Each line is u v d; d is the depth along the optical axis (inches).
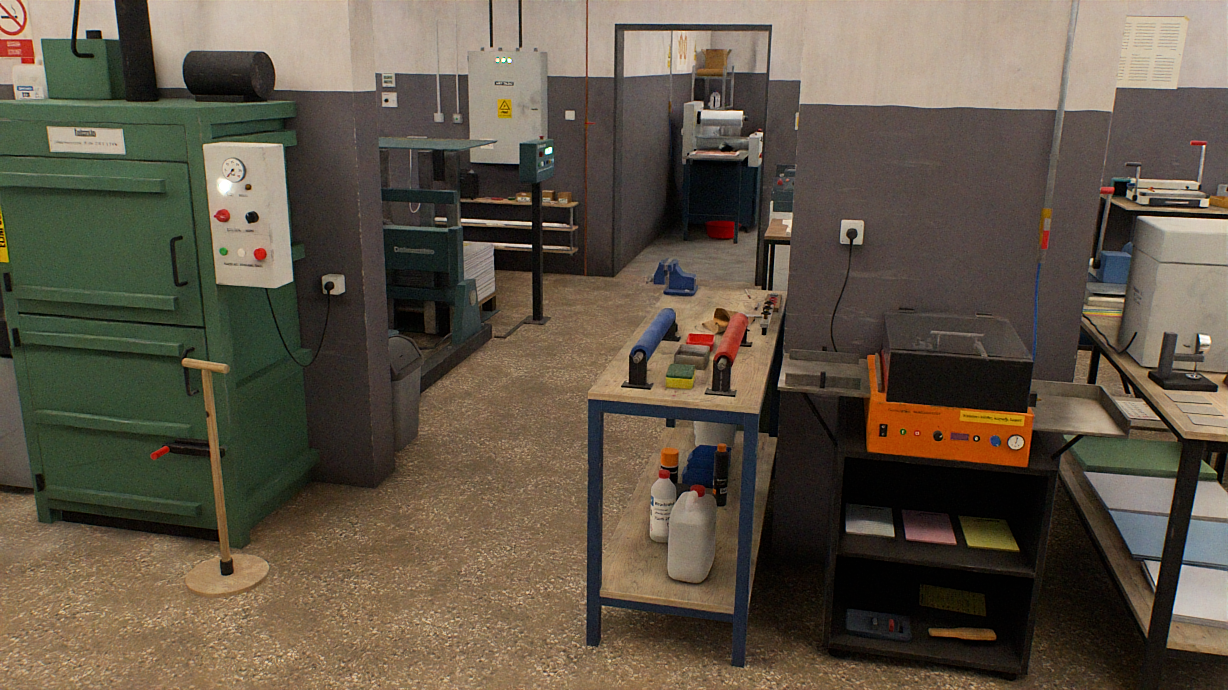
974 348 109.06
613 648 121.95
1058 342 127.12
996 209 124.52
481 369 230.83
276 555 143.52
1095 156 120.35
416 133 333.51
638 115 351.34
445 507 159.61
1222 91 276.80
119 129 131.12
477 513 157.66
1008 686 115.56
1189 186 267.26
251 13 148.64
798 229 130.73
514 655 120.23
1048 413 114.81
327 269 157.24
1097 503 141.41
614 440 188.78
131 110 129.99
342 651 120.56
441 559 143.03
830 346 133.94
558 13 312.26
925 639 120.59
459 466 175.74
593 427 114.39
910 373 108.80
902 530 121.62
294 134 151.49
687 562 120.90
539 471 174.08
